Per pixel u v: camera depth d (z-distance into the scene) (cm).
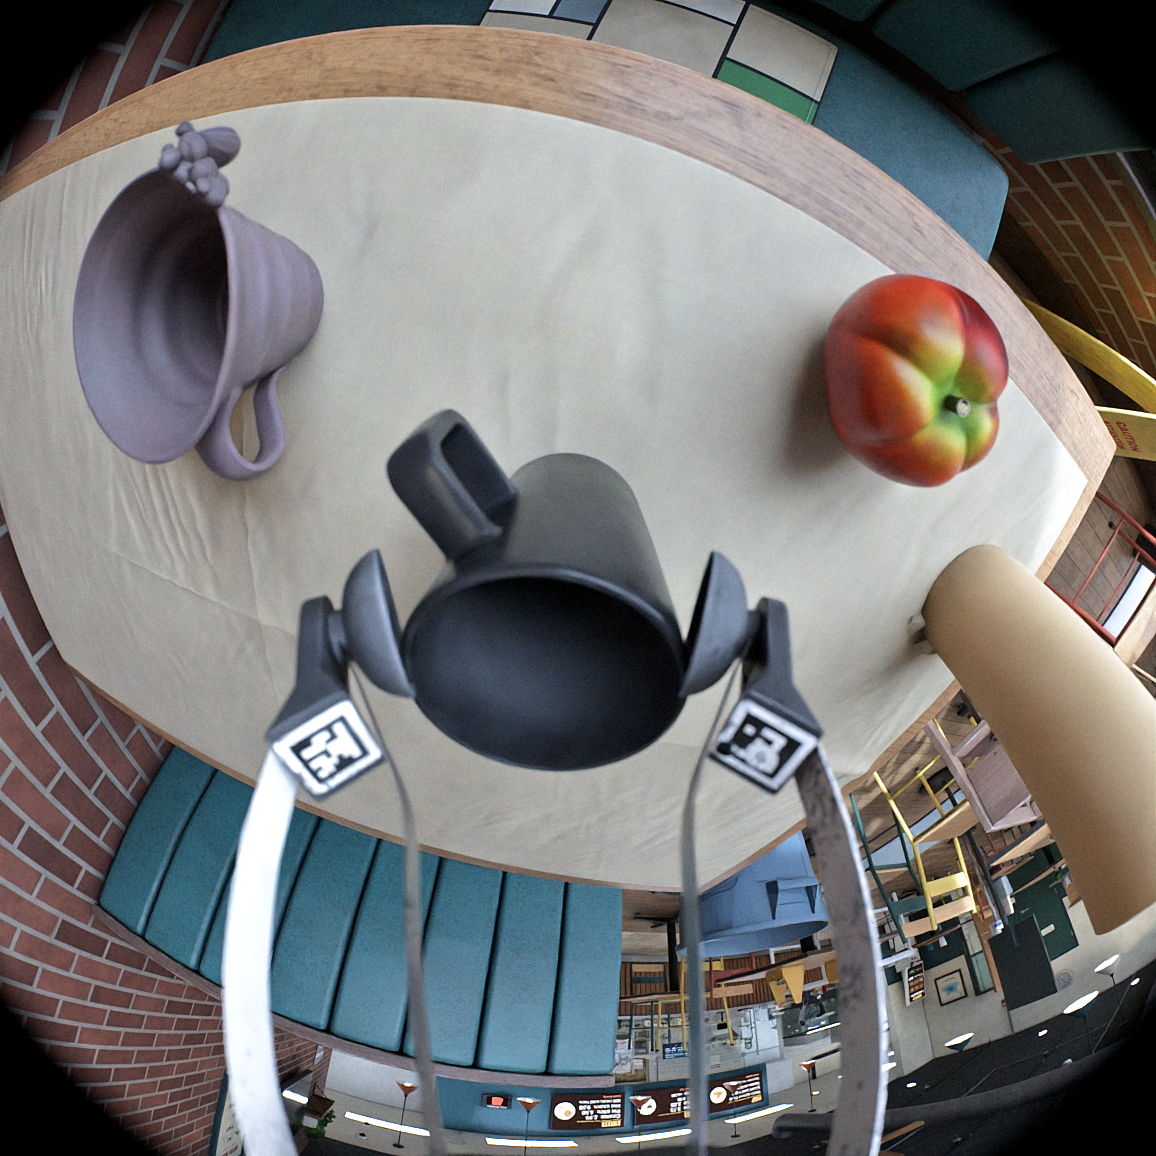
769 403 17.0
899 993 358.6
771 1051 613.6
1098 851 6.3
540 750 13.5
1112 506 70.4
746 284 14.3
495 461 13.0
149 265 8.3
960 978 305.3
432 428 10.0
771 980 141.7
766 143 10.7
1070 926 189.5
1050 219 30.3
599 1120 279.9
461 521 10.5
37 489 19.3
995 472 17.2
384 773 34.7
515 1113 275.5
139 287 8.6
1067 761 9.7
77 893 28.3
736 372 16.4
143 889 41.2
